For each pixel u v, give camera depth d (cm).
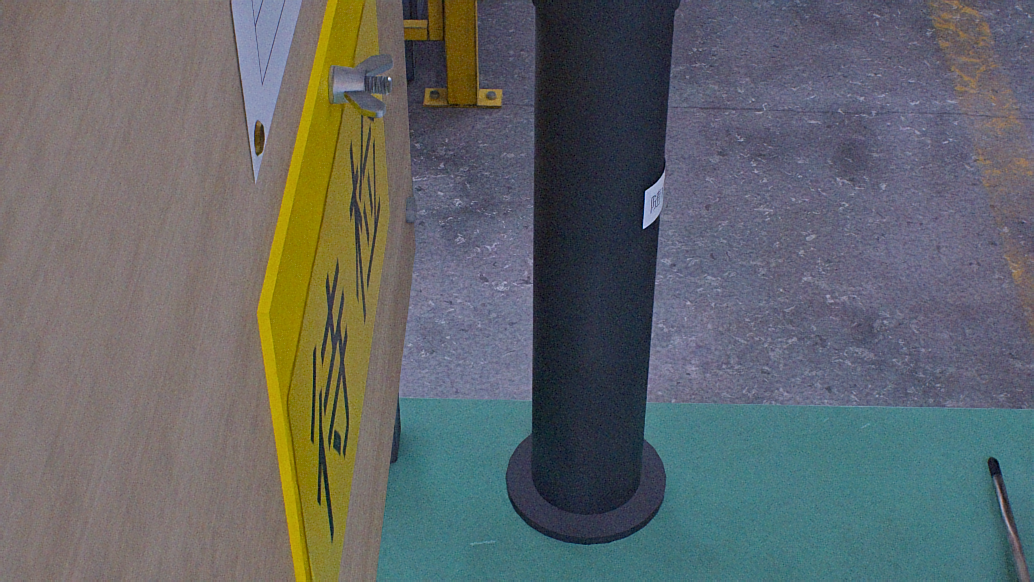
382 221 64.9
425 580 83.4
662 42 67.8
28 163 22.1
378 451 68.3
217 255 34.9
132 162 27.7
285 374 42.2
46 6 22.8
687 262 234.5
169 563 30.9
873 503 87.4
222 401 35.7
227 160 35.7
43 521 23.1
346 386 54.5
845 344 221.4
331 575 51.5
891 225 241.1
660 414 92.5
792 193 247.0
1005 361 218.8
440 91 266.9
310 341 46.2
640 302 77.0
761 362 218.6
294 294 43.5
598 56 66.9
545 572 83.8
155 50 29.1
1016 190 247.7
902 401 213.0
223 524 36.0
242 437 38.1
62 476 24.0
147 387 29.0
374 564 67.5
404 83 76.9
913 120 261.8
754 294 229.2
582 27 65.8
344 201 53.1
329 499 50.7
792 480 88.7
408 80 270.3
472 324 224.4
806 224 241.3
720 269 233.4
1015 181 249.5
